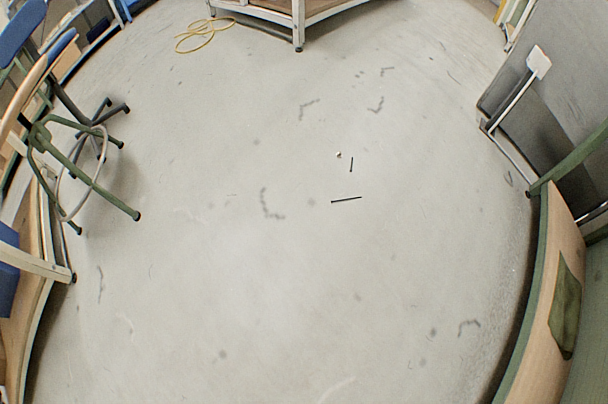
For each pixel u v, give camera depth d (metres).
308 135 0.689
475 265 0.543
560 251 0.373
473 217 0.597
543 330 0.300
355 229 0.584
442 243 0.569
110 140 0.616
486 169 0.668
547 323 0.303
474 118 0.765
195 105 0.750
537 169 0.653
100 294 0.493
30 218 0.399
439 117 0.745
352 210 0.602
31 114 0.752
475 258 0.550
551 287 0.339
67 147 0.731
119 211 0.596
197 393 0.426
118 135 0.720
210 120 0.718
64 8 0.595
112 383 0.395
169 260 0.546
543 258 0.397
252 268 0.546
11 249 0.196
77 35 0.320
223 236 0.574
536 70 0.361
